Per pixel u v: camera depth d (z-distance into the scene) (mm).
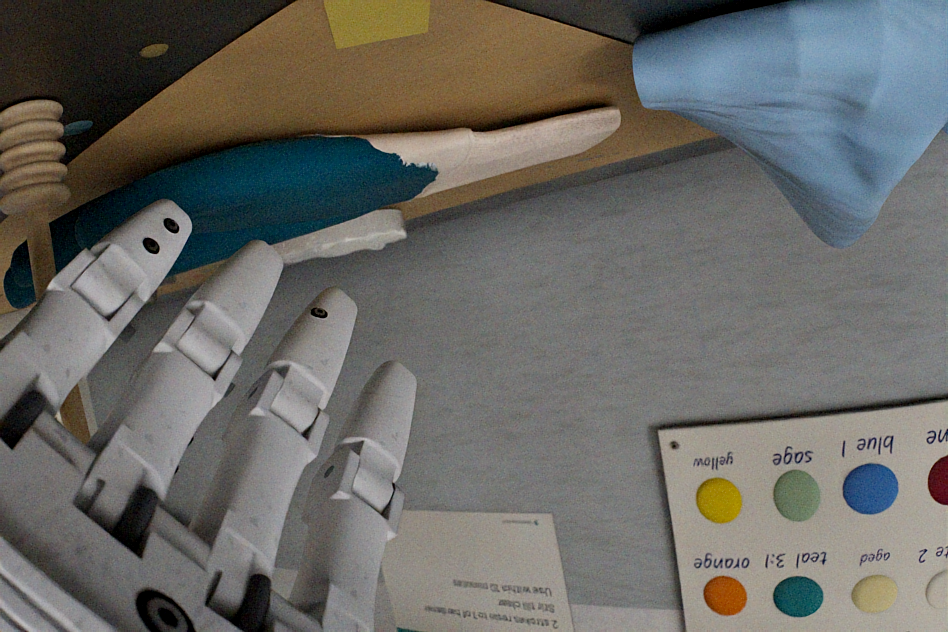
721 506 634
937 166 499
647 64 220
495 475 789
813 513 586
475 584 827
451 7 181
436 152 289
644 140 469
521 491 772
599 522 723
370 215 534
